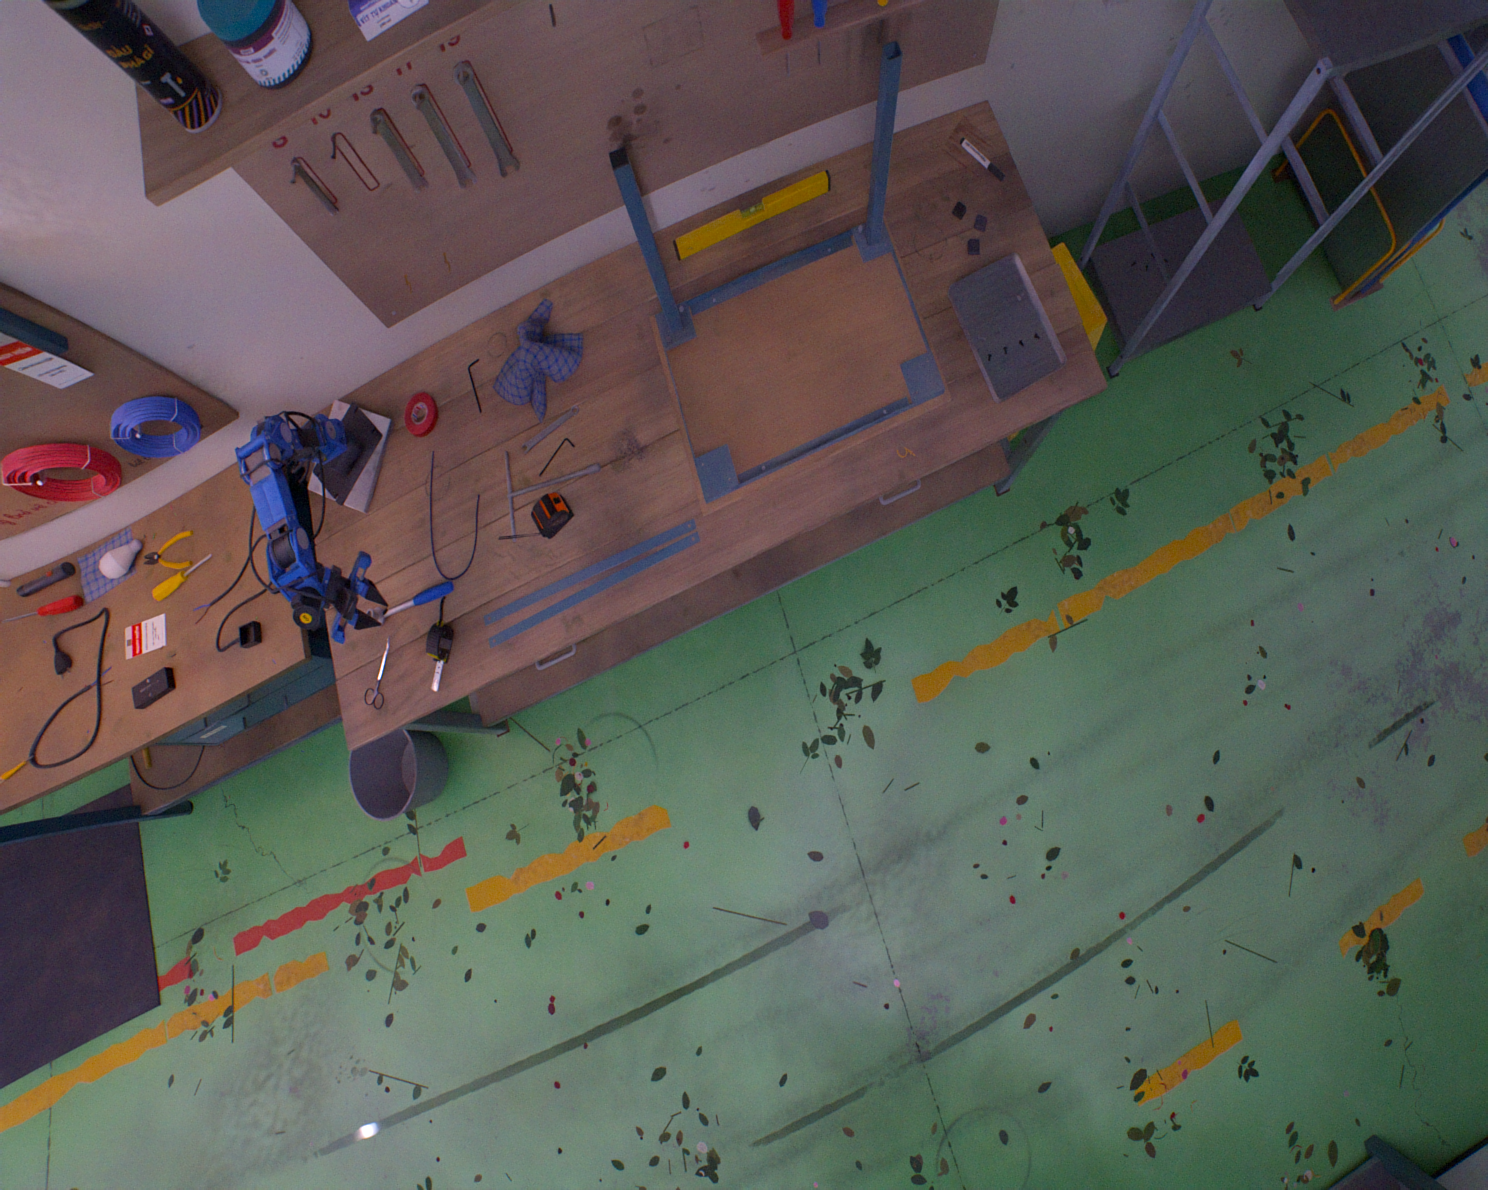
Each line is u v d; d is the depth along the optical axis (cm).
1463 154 192.4
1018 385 170.2
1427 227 224.8
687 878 230.0
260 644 155.9
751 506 164.2
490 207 141.2
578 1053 218.6
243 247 117.0
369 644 156.9
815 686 241.7
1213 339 266.8
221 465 162.6
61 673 151.9
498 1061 217.0
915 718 240.4
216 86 84.1
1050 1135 216.6
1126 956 227.4
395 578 159.7
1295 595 249.8
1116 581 249.5
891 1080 219.7
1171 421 260.4
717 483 160.6
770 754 237.5
